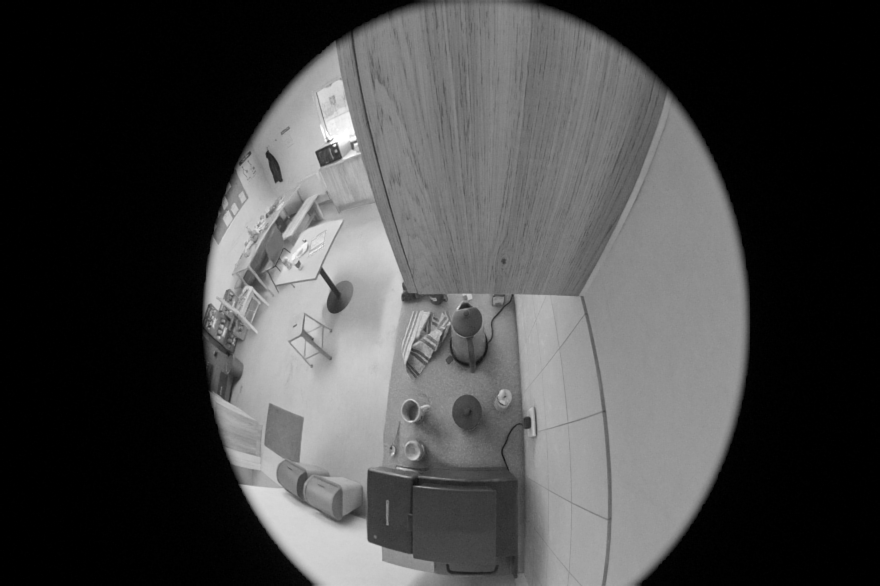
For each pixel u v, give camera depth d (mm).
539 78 105
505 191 200
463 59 96
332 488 982
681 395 123
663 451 133
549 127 140
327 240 1576
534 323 672
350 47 65
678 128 81
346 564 525
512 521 407
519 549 561
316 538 606
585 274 298
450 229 241
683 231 117
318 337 1950
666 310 152
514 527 399
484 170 181
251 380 1628
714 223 75
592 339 312
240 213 1758
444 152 165
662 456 132
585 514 248
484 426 793
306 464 1232
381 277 2298
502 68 102
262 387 1615
